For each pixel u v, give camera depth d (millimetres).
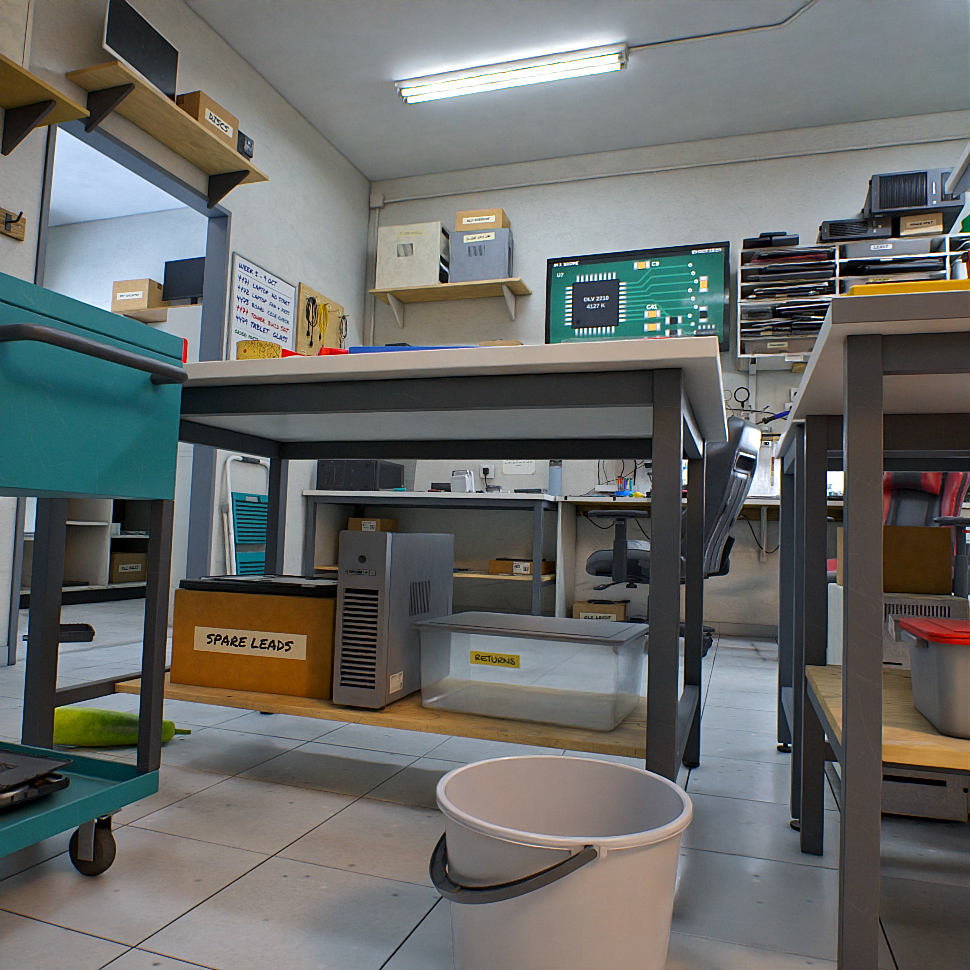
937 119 4149
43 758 1132
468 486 4217
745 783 1644
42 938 926
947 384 1041
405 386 1217
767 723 2204
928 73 3803
